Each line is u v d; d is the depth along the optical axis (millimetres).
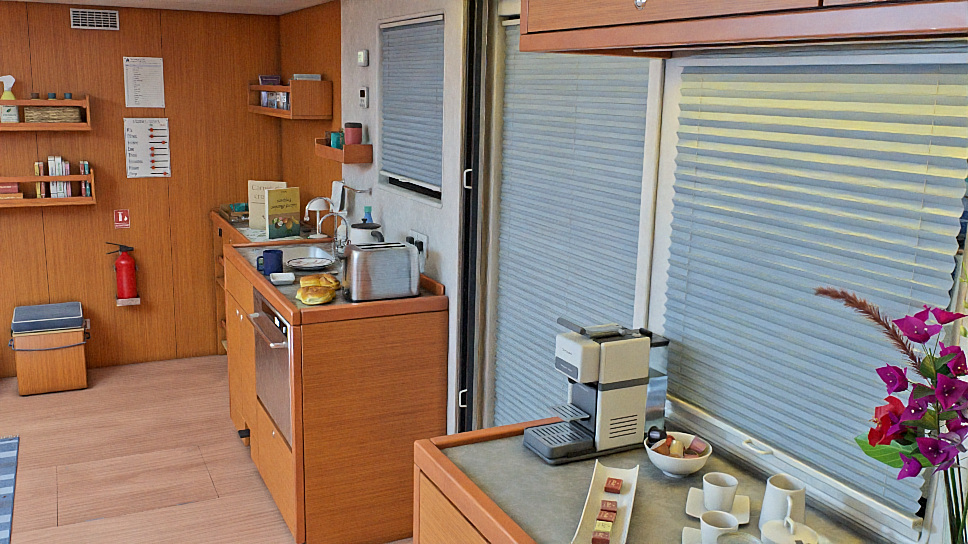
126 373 4903
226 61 4974
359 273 2969
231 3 4341
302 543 3134
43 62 4551
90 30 4622
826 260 1507
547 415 2767
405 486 3151
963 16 886
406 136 3398
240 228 4556
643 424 1831
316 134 4500
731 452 1801
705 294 1805
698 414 1835
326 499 3016
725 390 1777
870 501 1445
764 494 1645
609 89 2329
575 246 2530
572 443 1765
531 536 1469
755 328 1683
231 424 4218
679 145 1845
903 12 950
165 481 3596
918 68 1324
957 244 1288
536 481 1677
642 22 1383
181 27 4827
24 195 4636
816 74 1496
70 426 4132
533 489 1643
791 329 1604
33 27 4497
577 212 2521
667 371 1950
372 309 2952
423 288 3297
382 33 3545
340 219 4216
